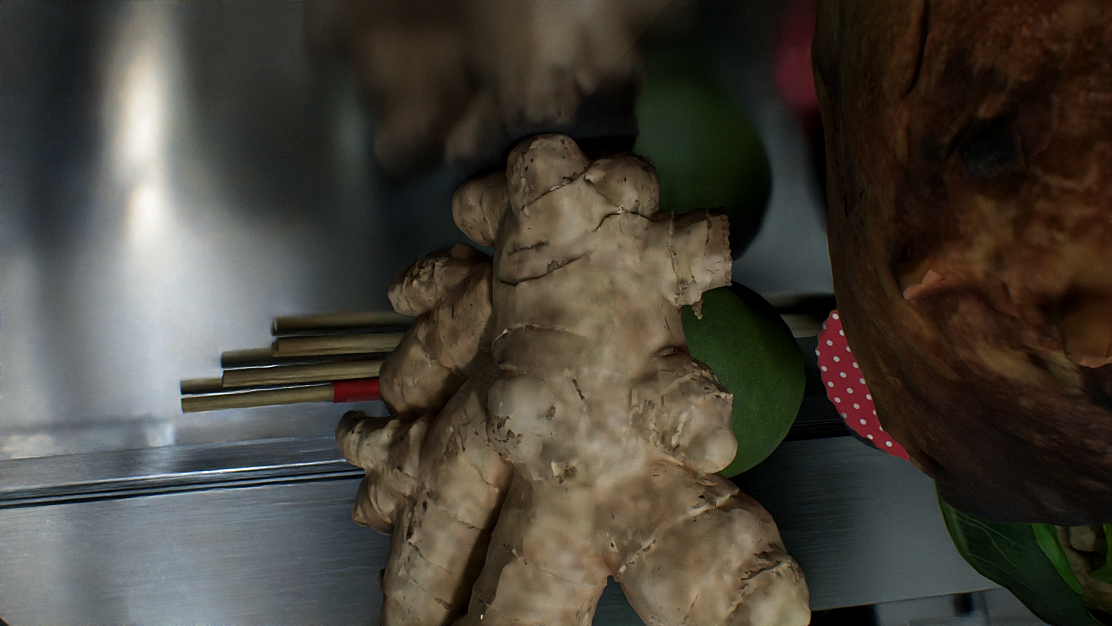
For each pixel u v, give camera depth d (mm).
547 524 323
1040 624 849
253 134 306
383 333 508
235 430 689
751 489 819
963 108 212
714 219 318
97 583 719
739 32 282
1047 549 582
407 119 308
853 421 423
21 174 313
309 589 745
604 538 319
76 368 512
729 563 306
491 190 341
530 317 321
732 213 412
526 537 325
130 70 266
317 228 379
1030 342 207
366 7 252
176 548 732
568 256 318
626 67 293
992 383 219
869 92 226
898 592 828
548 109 312
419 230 392
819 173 383
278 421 678
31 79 265
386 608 360
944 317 218
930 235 215
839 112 242
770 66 302
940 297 218
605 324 315
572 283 317
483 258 359
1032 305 204
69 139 296
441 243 407
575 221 319
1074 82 200
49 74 264
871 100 226
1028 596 624
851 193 237
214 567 735
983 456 243
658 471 315
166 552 731
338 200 357
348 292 450
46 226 350
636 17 270
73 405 579
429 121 311
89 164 312
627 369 314
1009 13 207
